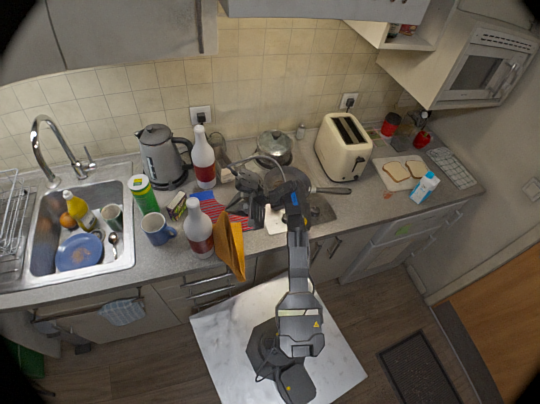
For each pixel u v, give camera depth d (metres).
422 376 1.532
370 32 0.830
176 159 1.014
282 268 1.251
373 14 0.589
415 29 0.885
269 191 0.666
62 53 0.527
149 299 1.046
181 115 1.098
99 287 0.803
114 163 1.109
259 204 0.681
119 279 0.828
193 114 1.103
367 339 1.652
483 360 1.424
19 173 1.013
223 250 0.847
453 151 1.443
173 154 0.988
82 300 0.878
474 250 1.419
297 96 1.216
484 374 1.418
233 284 1.207
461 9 0.757
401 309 1.795
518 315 1.199
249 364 0.875
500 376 1.305
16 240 0.850
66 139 0.990
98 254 1.003
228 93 1.091
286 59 1.055
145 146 0.914
